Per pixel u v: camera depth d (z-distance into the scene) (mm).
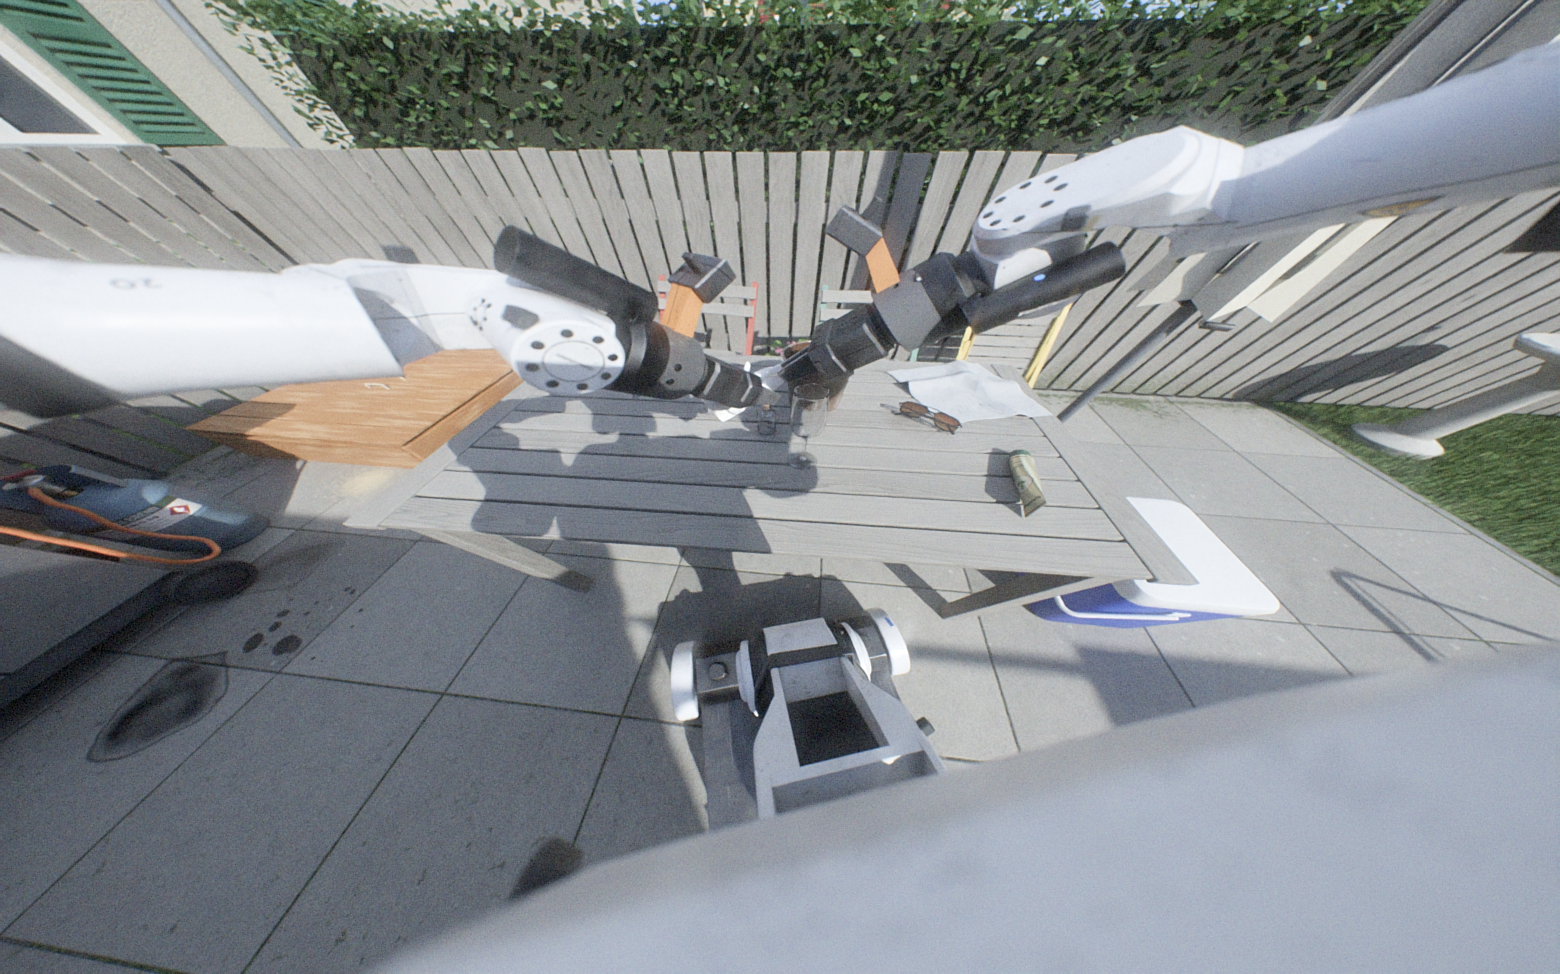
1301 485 1496
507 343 190
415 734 853
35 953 619
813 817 71
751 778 687
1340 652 999
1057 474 633
